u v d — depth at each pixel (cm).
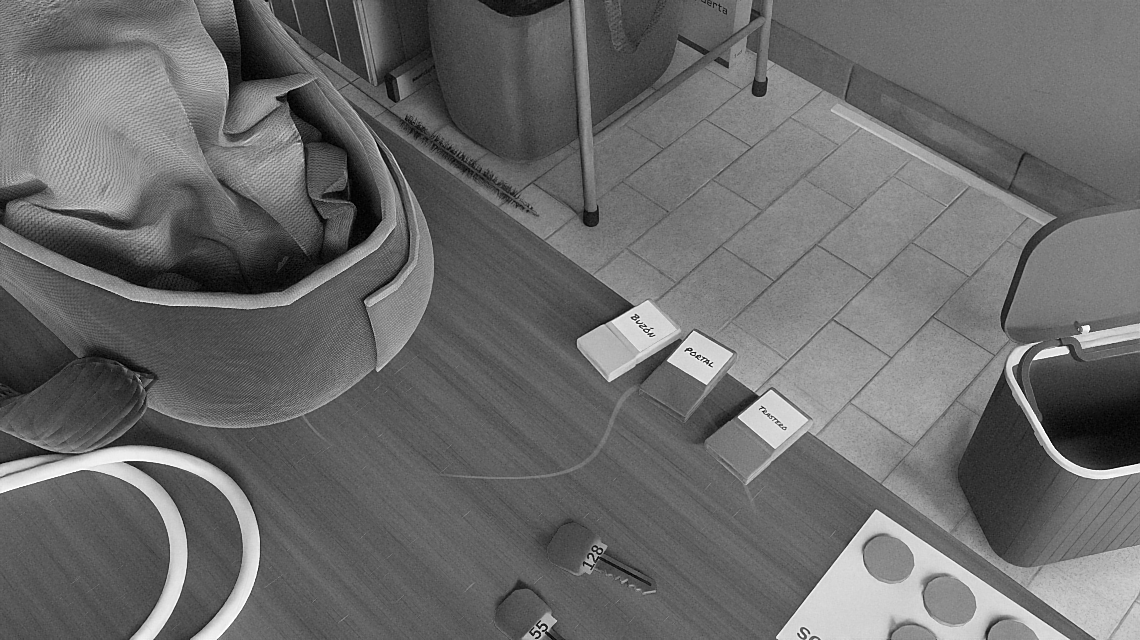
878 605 46.4
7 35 47.2
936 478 135.3
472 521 49.3
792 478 50.4
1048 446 110.1
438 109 180.1
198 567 48.1
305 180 51.5
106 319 46.2
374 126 66.1
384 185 49.1
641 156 172.3
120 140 48.8
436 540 48.7
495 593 47.1
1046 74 151.0
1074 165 156.3
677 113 178.5
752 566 47.7
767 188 167.4
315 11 182.0
